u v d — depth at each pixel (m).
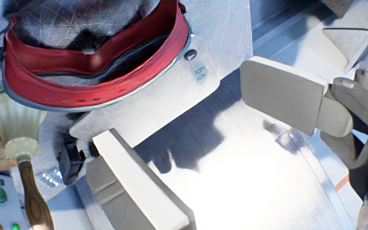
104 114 0.277
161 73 0.181
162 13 0.186
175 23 0.160
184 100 0.363
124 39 0.207
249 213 0.528
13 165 0.256
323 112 0.065
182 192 0.603
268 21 1.729
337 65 1.427
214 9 0.242
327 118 0.064
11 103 0.172
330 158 1.284
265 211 0.515
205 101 0.657
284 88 0.074
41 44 0.160
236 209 0.542
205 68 0.312
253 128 0.590
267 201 0.522
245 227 0.519
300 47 1.576
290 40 1.614
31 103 0.128
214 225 0.547
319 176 0.526
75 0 0.147
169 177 0.627
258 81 0.083
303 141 0.572
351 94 0.052
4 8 0.108
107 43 0.198
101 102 0.165
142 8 0.193
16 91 0.118
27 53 0.143
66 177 0.315
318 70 1.478
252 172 0.558
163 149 0.657
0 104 0.166
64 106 0.147
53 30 0.157
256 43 1.713
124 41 0.210
